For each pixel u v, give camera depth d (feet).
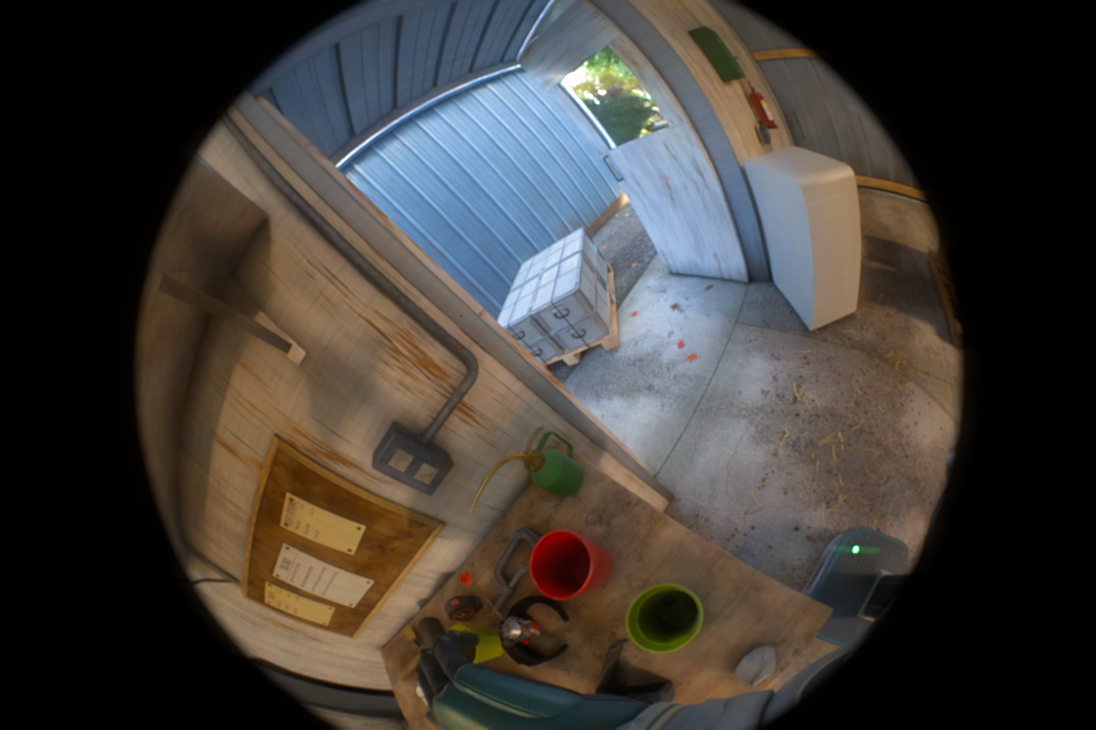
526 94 8.157
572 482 1.538
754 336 4.173
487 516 1.783
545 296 6.196
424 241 8.359
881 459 1.472
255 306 0.712
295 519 0.967
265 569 0.773
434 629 1.250
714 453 3.607
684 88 2.231
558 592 0.991
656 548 1.080
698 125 2.758
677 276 6.602
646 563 1.057
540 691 0.187
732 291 5.084
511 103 8.036
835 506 1.792
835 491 1.904
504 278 10.323
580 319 6.021
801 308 3.378
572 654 0.876
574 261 6.470
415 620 1.519
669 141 3.371
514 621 1.018
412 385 1.320
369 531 1.278
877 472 1.452
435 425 1.347
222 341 0.631
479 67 3.121
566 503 1.577
